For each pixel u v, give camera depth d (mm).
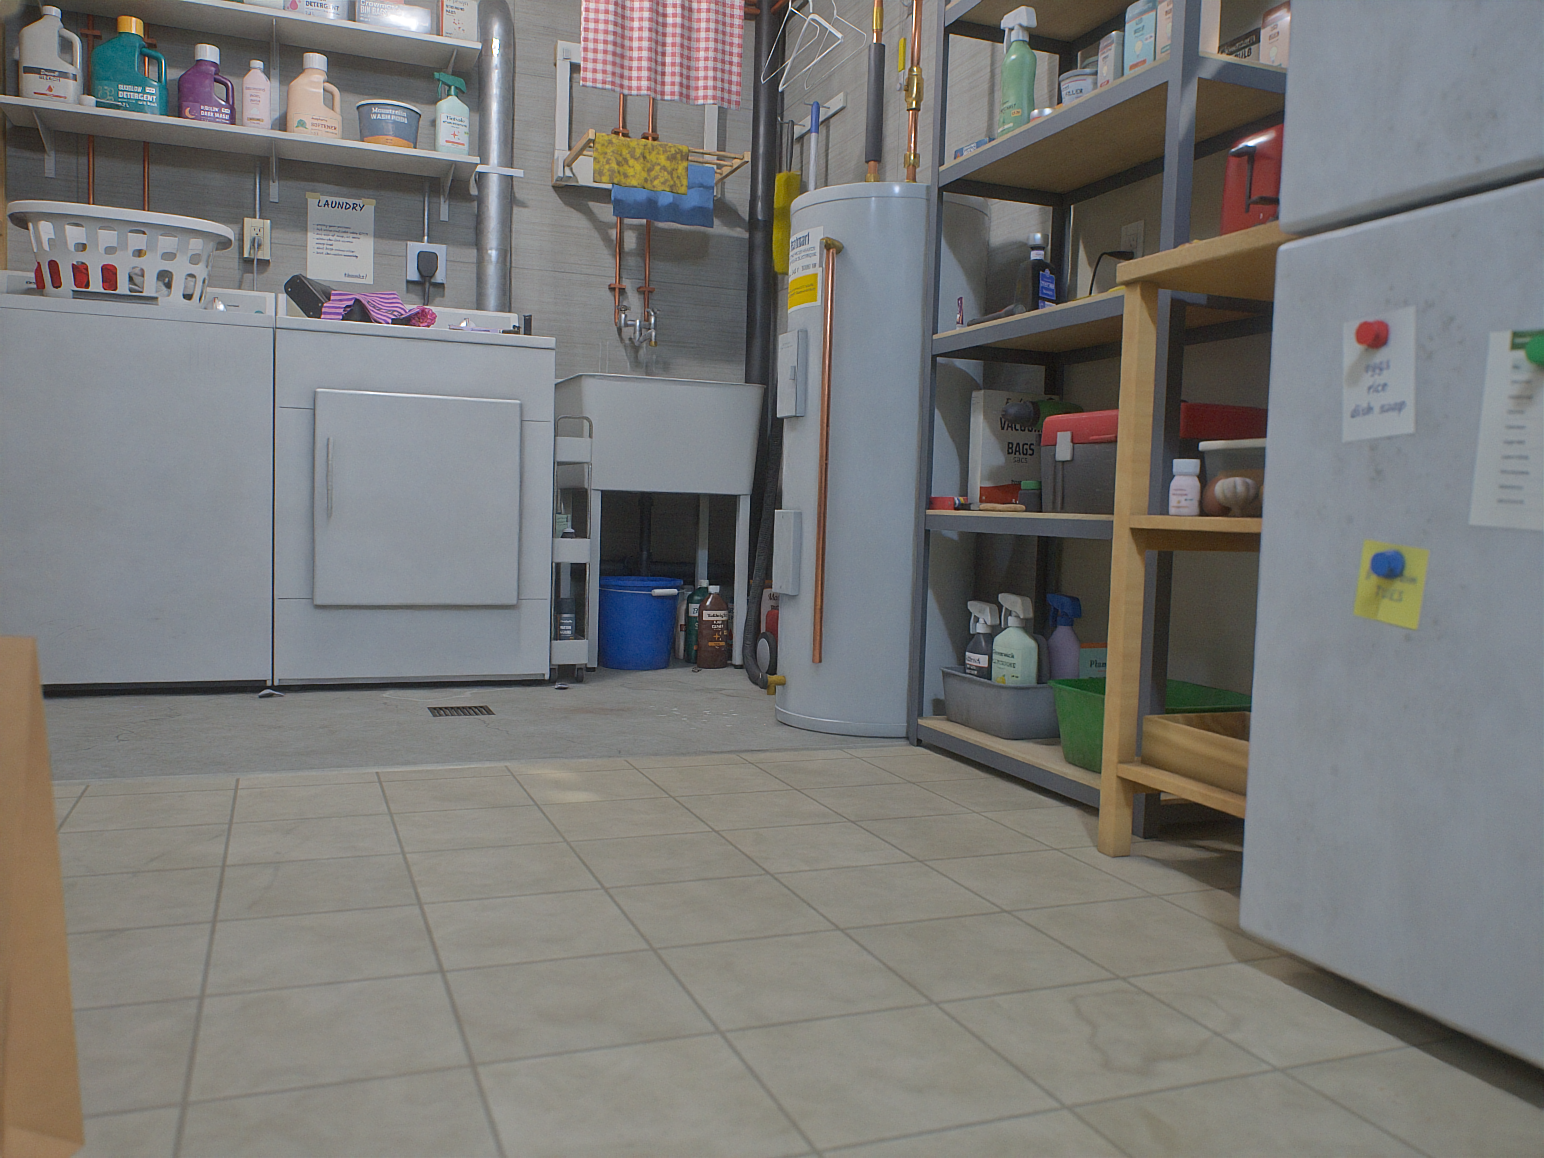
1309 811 1281
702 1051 1123
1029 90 2309
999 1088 1069
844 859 1755
